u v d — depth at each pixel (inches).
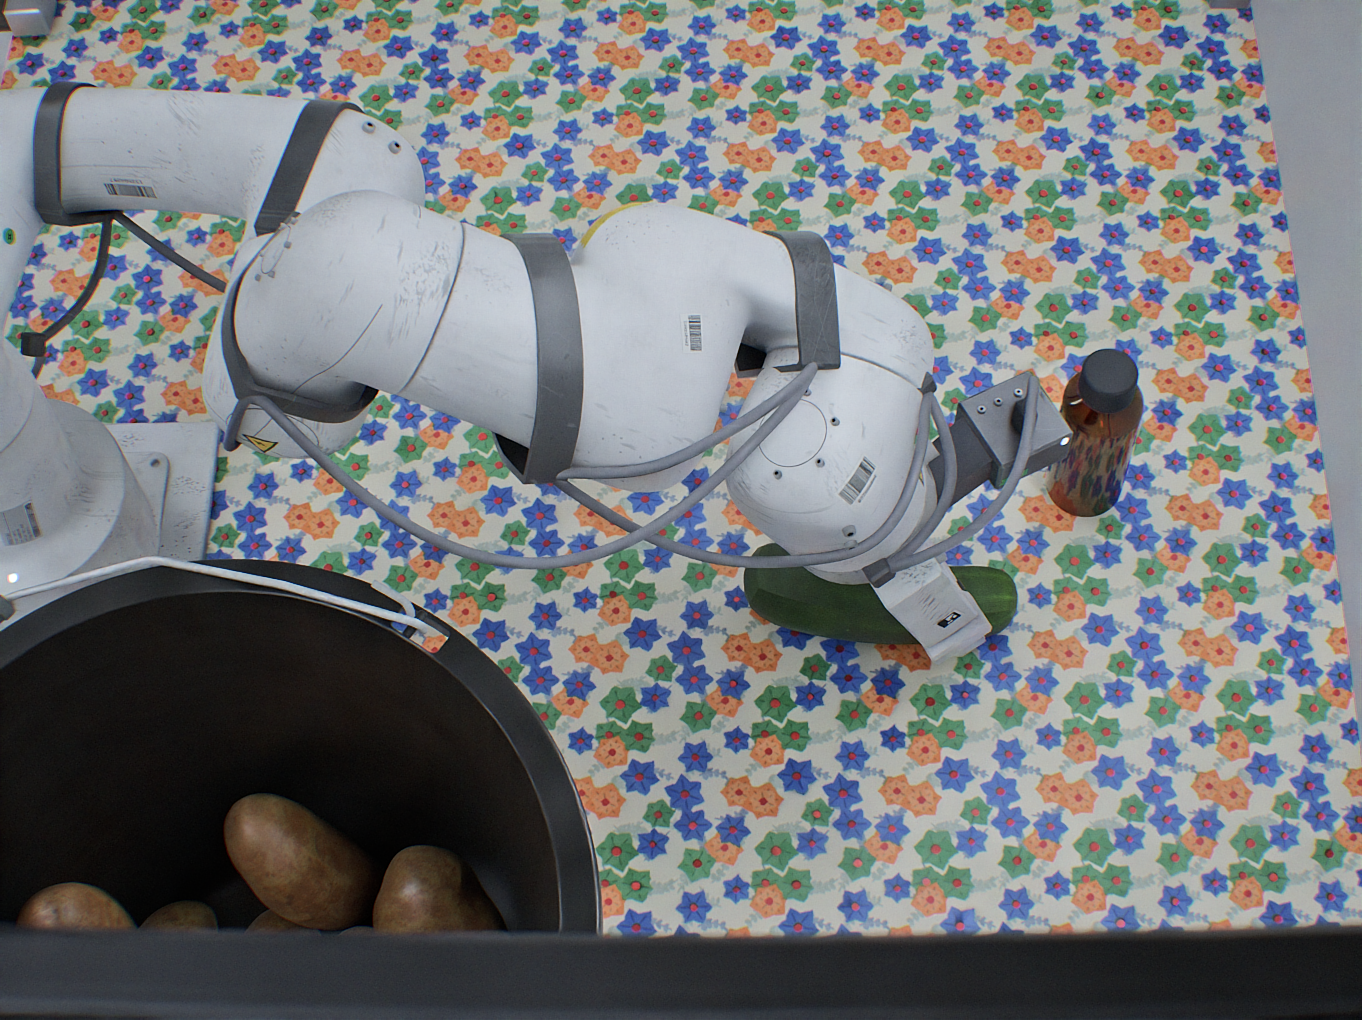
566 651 48.08
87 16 57.19
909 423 38.61
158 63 56.28
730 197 53.44
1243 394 50.32
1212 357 50.81
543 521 49.57
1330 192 48.08
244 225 53.72
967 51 55.25
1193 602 47.96
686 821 46.17
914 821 45.95
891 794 46.24
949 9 55.91
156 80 56.02
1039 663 47.46
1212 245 52.25
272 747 41.69
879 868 45.51
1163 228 52.53
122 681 38.85
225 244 53.48
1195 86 54.49
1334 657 47.20
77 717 38.94
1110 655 47.47
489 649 48.18
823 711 47.18
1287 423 49.92
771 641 47.98
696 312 36.89
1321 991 9.98
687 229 37.26
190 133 40.45
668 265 36.83
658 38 55.84
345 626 37.52
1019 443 41.29
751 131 54.34
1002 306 51.68
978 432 41.45
